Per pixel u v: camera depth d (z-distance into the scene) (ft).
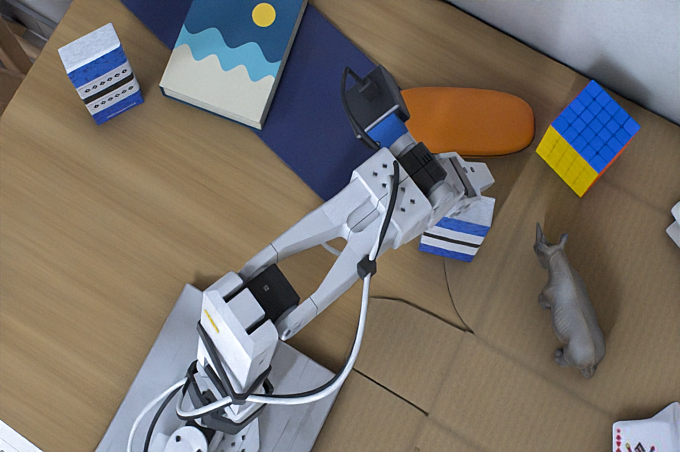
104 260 2.768
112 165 2.850
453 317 2.727
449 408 2.645
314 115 2.885
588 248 2.776
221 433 2.403
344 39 2.957
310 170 2.836
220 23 2.889
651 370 2.677
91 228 2.795
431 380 2.666
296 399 1.935
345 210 1.958
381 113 2.207
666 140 2.872
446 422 2.634
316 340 2.706
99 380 2.671
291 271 2.762
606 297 2.735
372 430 2.627
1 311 2.724
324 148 2.855
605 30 2.710
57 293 2.740
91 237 2.787
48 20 5.591
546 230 2.791
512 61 2.954
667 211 2.810
